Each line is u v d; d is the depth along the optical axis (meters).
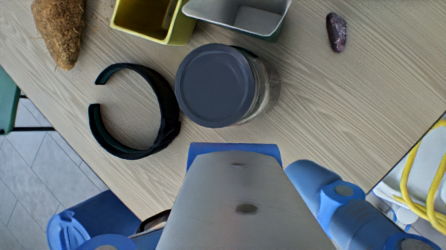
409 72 0.324
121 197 0.477
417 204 0.745
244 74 0.238
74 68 0.472
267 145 0.058
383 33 0.327
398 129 0.337
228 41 0.386
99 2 0.439
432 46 0.311
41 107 0.510
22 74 0.516
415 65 0.321
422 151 0.738
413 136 0.332
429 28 0.310
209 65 0.246
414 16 0.313
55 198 1.577
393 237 0.076
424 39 0.313
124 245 0.072
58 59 0.428
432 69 0.315
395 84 0.331
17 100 0.949
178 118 0.421
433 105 0.320
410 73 0.324
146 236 0.076
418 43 0.316
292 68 0.366
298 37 0.358
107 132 0.462
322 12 0.345
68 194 1.536
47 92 0.499
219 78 0.245
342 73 0.349
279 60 0.370
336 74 0.351
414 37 0.316
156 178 0.450
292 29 0.359
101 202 1.198
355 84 0.346
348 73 0.346
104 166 0.479
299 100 0.369
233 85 0.242
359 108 0.348
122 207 1.247
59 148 1.507
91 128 0.438
